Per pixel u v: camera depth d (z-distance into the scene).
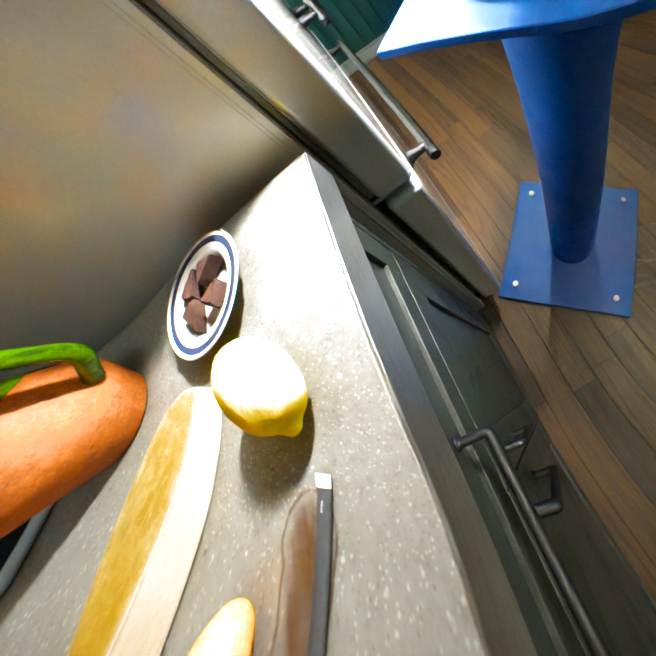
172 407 0.231
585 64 0.328
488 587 0.128
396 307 0.370
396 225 0.555
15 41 0.200
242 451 0.207
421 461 0.149
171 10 0.210
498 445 0.230
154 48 0.221
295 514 0.167
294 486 0.175
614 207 0.932
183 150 0.301
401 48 0.300
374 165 0.420
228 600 0.168
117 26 0.204
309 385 0.204
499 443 0.231
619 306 0.813
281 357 0.186
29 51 0.203
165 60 0.231
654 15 1.137
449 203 1.300
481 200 1.231
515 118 1.298
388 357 0.199
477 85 1.486
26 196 0.269
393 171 0.440
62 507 0.292
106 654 0.165
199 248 0.320
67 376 0.257
